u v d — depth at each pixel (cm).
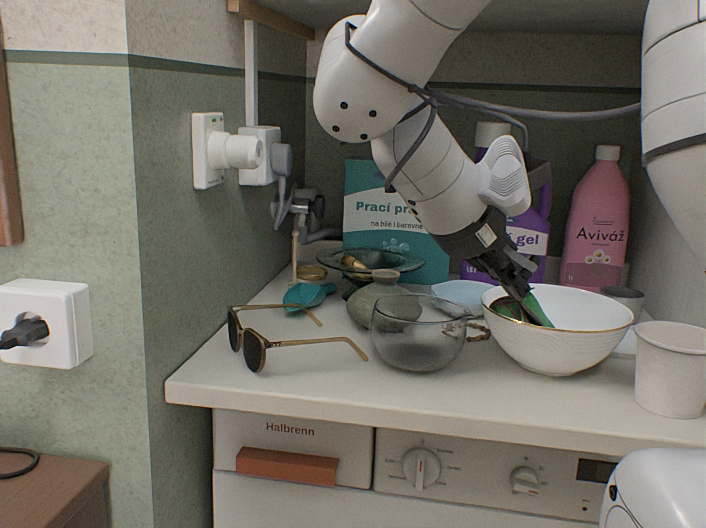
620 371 78.9
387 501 81.7
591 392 72.9
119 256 64.7
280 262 117.6
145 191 64.5
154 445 71.3
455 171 55.6
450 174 55.3
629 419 67.1
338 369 76.4
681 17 26.6
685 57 26.3
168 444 74.9
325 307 98.3
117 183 62.7
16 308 63.6
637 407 69.8
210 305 84.6
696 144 25.9
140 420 69.4
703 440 63.5
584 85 117.6
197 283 79.6
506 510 79.4
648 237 105.1
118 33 58.8
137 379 68.1
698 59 25.8
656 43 28.3
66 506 62.6
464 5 41.4
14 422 72.3
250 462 80.2
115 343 67.4
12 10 60.0
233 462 83.7
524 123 121.1
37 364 65.0
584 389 73.6
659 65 27.7
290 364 77.3
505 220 61.9
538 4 80.9
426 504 80.9
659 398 67.6
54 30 59.8
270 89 103.2
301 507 84.2
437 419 67.2
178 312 74.7
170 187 70.0
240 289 96.2
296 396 69.5
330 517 83.8
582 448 65.2
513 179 56.1
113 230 64.1
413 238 110.1
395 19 42.9
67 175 63.4
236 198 91.3
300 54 120.0
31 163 63.7
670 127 26.9
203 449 86.3
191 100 73.7
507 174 56.8
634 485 26.7
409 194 56.6
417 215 59.2
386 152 54.1
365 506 82.5
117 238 64.2
